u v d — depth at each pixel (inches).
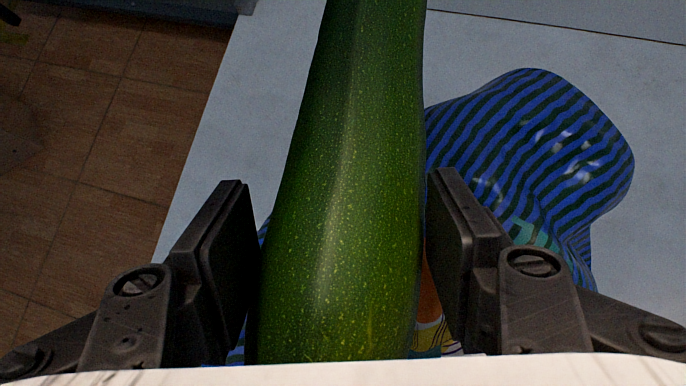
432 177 4.19
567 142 9.22
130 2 45.76
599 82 15.34
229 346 3.56
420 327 9.18
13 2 60.72
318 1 18.12
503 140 9.22
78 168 51.23
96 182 50.30
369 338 3.78
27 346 2.53
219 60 52.25
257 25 18.26
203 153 16.99
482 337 3.09
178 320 2.96
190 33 54.06
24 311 47.29
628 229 13.87
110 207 49.12
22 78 56.53
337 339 3.73
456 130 9.41
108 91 53.62
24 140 49.95
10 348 46.35
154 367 2.15
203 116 17.45
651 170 14.25
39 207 50.62
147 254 46.84
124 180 49.78
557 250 8.05
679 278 13.24
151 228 47.61
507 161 8.97
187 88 51.87
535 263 2.87
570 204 9.25
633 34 15.45
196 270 3.14
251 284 4.38
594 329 2.47
